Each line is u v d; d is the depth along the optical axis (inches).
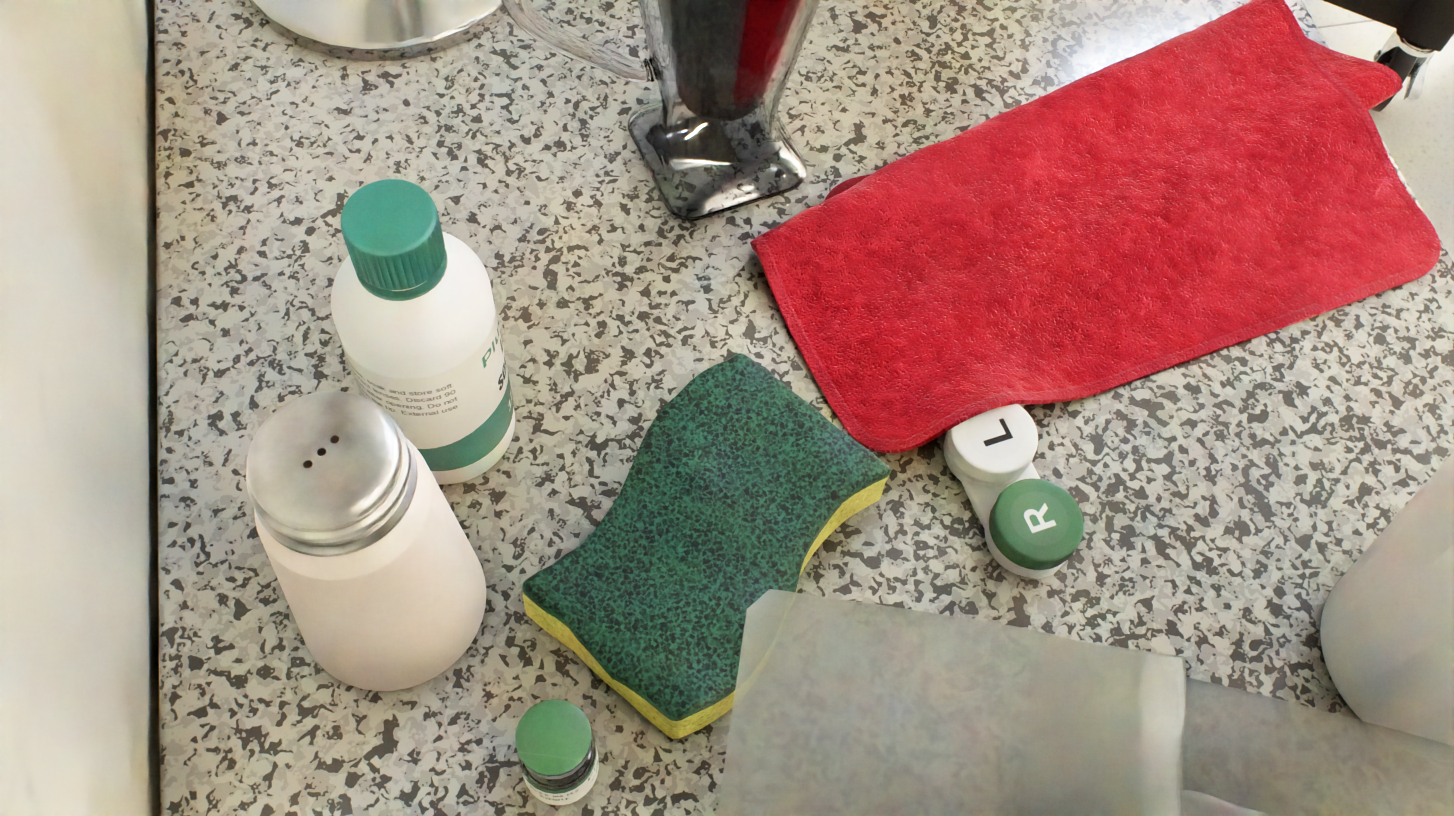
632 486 16.03
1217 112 20.60
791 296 18.55
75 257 15.66
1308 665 16.45
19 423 13.14
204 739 15.28
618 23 21.17
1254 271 19.31
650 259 18.94
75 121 16.50
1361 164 20.26
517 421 17.54
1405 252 19.64
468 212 19.18
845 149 20.14
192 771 15.09
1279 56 21.11
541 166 19.66
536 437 17.44
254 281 18.40
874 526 17.07
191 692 15.54
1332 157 20.19
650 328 18.37
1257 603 16.83
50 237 14.91
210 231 18.77
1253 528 17.35
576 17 21.19
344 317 14.19
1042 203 19.32
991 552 16.87
